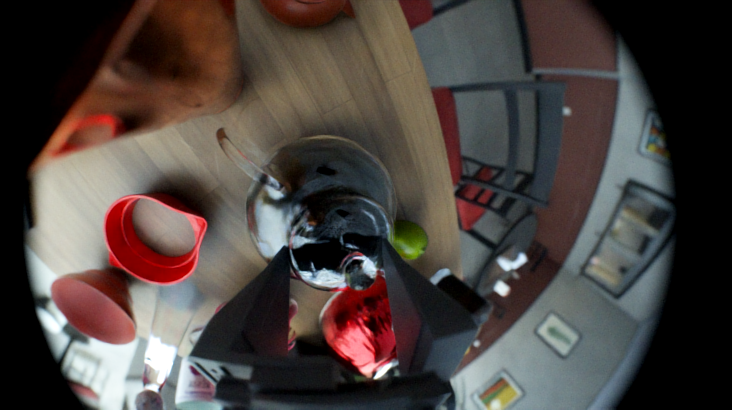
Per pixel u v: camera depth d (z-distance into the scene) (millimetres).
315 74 164
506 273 1593
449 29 1069
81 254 129
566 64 1041
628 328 1233
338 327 266
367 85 186
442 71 1222
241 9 112
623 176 1118
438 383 50
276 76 153
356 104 192
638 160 883
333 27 146
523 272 2978
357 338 249
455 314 68
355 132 206
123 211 132
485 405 1871
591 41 693
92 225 128
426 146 247
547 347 1948
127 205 132
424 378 53
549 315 2221
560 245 2460
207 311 237
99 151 109
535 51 1234
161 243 175
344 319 266
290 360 56
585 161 1530
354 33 155
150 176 144
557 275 2550
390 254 113
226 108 141
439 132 244
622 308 1448
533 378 1778
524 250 1554
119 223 132
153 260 167
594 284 1953
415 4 363
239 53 79
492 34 1178
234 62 71
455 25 1063
